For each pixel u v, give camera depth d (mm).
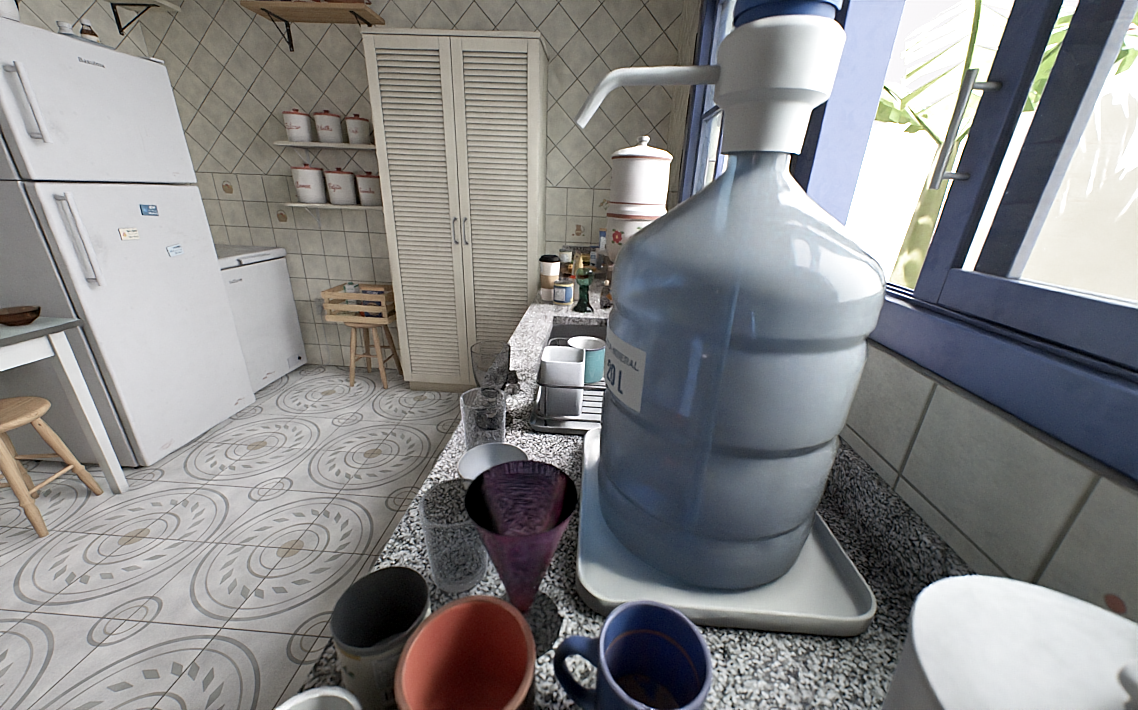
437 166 2213
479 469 599
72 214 1517
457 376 2646
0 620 1263
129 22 2255
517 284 2413
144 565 1460
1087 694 194
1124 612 293
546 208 2606
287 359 2840
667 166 1624
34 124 1439
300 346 2960
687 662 328
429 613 346
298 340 2936
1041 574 348
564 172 2525
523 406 828
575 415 740
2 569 1423
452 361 2621
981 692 196
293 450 2113
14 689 1098
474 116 2108
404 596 382
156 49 2409
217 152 2595
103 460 1712
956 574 403
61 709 1061
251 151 2581
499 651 341
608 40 2272
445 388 2761
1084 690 196
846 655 398
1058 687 197
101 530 1594
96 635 1234
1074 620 231
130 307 1771
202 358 2115
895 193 4328
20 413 1498
